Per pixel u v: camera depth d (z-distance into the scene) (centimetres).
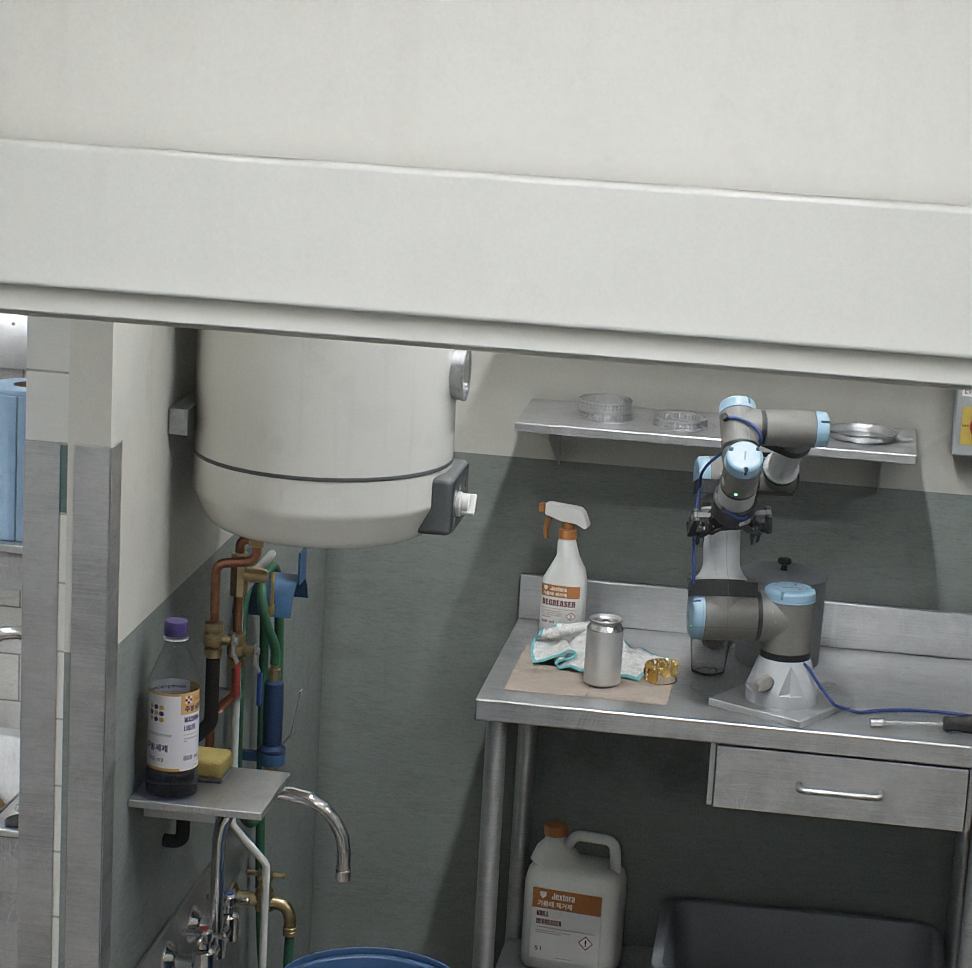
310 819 520.1
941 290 115.2
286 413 373.9
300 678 497.9
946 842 507.1
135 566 374.0
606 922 497.5
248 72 118.7
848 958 500.8
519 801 512.1
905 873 509.7
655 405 496.7
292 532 379.0
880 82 114.7
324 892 528.7
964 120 114.5
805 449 442.0
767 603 454.5
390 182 117.7
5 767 430.1
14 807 397.9
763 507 497.9
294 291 119.5
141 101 119.7
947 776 447.7
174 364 385.5
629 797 514.7
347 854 407.5
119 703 372.0
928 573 496.0
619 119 116.7
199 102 119.3
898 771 448.8
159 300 121.7
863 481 494.0
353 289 119.1
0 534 377.6
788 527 498.1
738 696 461.7
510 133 117.6
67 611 362.3
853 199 115.1
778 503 497.3
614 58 116.1
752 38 115.1
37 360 354.9
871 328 116.0
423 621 513.0
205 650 395.3
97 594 360.9
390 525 381.7
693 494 460.8
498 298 118.2
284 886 500.2
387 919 528.0
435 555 509.6
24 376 514.0
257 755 440.9
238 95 119.0
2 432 374.0
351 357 372.0
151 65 119.3
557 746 514.6
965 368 116.9
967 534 493.3
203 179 119.0
